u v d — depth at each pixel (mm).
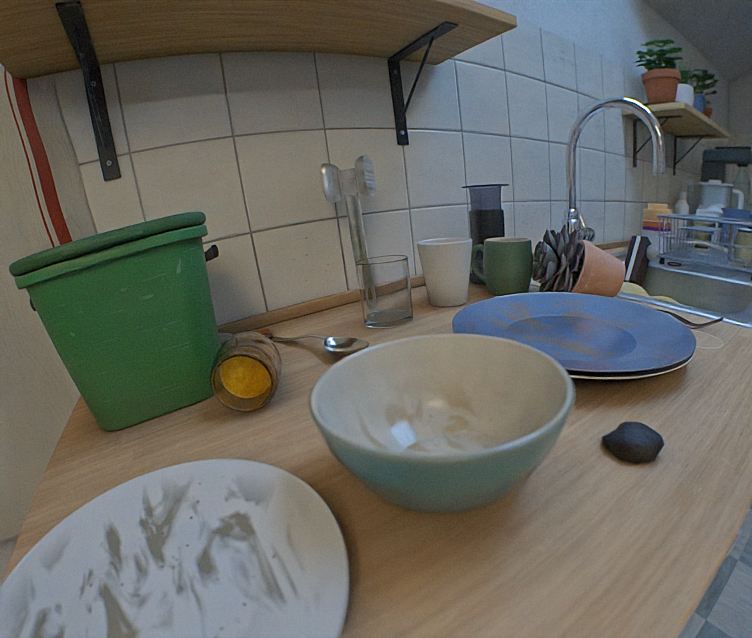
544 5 624
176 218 276
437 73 574
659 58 773
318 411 185
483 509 195
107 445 304
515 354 228
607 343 343
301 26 374
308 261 596
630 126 922
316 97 497
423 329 475
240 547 181
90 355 284
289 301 604
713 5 770
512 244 529
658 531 158
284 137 500
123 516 200
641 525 163
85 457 288
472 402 252
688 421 231
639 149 952
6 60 241
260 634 134
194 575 165
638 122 939
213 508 206
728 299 618
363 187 489
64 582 156
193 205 473
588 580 144
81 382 293
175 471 229
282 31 379
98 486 248
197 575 165
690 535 150
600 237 1004
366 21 384
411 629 139
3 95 277
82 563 169
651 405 257
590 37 726
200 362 345
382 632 139
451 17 384
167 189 446
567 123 781
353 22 383
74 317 264
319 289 624
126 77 358
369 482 163
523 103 693
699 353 325
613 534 163
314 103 499
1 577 471
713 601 823
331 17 363
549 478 208
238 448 278
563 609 135
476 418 247
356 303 646
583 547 160
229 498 210
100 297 271
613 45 778
